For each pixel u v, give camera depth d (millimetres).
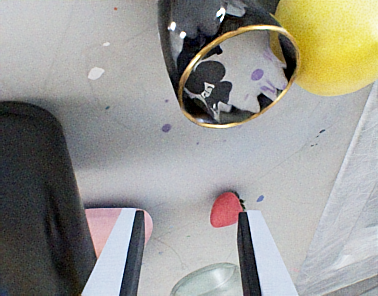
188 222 373
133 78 240
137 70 237
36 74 218
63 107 239
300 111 312
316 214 446
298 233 466
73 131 254
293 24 199
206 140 300
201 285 482
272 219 422
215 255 438
